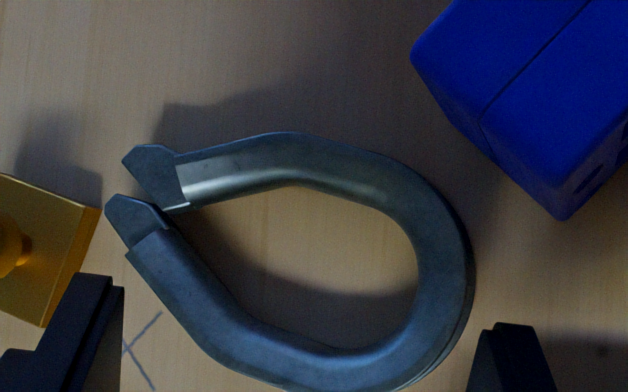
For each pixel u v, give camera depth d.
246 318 0.176
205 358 0.187
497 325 0.134
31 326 0.200
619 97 0.121
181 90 0.197
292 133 0.174
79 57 0.205
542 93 0.124
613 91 0.122
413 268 0.178
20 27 0.211
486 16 0.128
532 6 0.126
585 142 0.122
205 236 0.191
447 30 0.129
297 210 0.186
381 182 0.169
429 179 0.179
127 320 0.193
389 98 0.184
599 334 0.167
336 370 0.167
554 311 0.169
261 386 0.183
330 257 0.183
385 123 0.183
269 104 0.191
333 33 0.189
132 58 0.201
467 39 0.128
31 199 0.195
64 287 0.194
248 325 0.175
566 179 0.123
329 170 0.172
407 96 0.183
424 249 0.166
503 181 0.175
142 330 0.192
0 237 0.178
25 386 0.105
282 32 0.192
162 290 0.177
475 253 0.175
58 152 0.204
